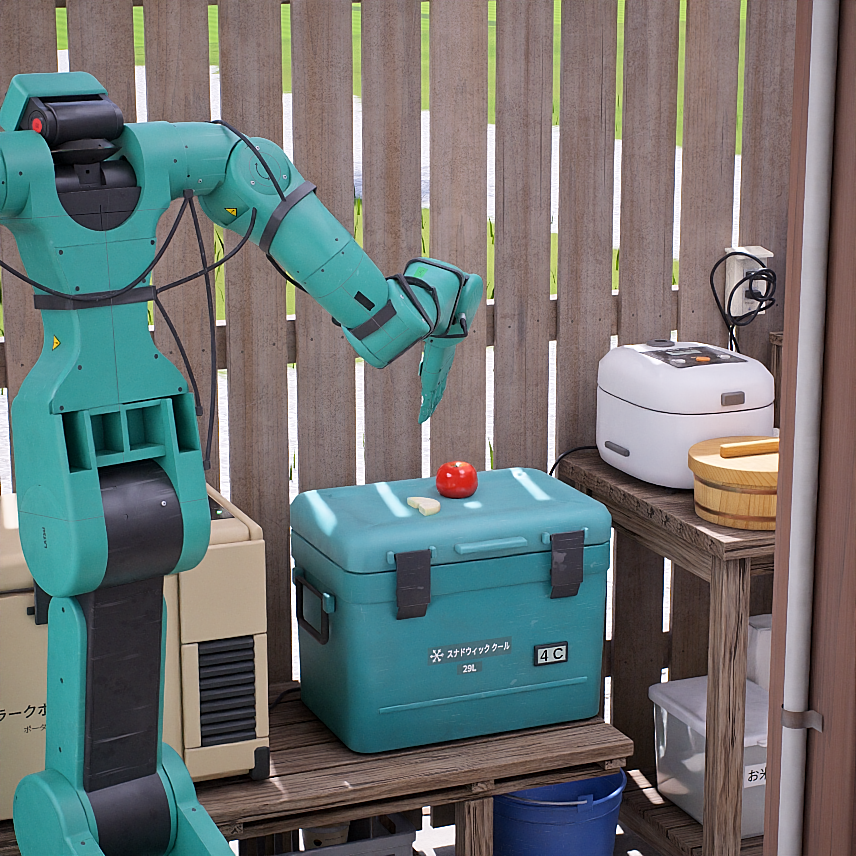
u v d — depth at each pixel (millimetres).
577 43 3743
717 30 3847
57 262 2537
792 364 1601
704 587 4105
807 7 1538
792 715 1615
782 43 3907
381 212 3666
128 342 2599
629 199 3853
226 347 3621
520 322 3820
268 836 3849
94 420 2632
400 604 3318
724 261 3961
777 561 1648
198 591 3167
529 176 3763
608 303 3883
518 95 3720
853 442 1535
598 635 3508
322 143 3596
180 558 2654
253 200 2671
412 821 3962
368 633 3333
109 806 2724
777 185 3970
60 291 2558
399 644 3359
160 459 2655
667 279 3921
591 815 3608
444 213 3714
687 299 3947
